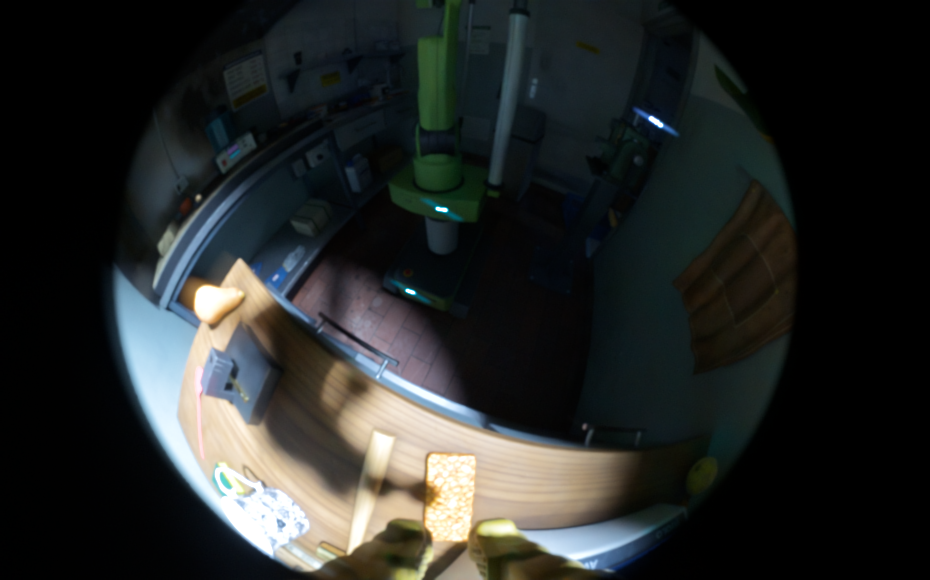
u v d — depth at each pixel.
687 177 0.378
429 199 0.676
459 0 0.138
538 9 0.495
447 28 0.212
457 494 0.099
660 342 0.431
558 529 0.058
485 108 1.654
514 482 0.113
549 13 0.495
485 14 0.746
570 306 1.173
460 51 1.177
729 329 0.120
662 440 0.194
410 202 0.722
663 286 0.507
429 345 1.026
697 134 0.243
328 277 1.233
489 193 0.725
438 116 0.459
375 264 1.309
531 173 1.678
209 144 0.351
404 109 1.211
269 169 0.559
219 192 0.366
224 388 0.093
